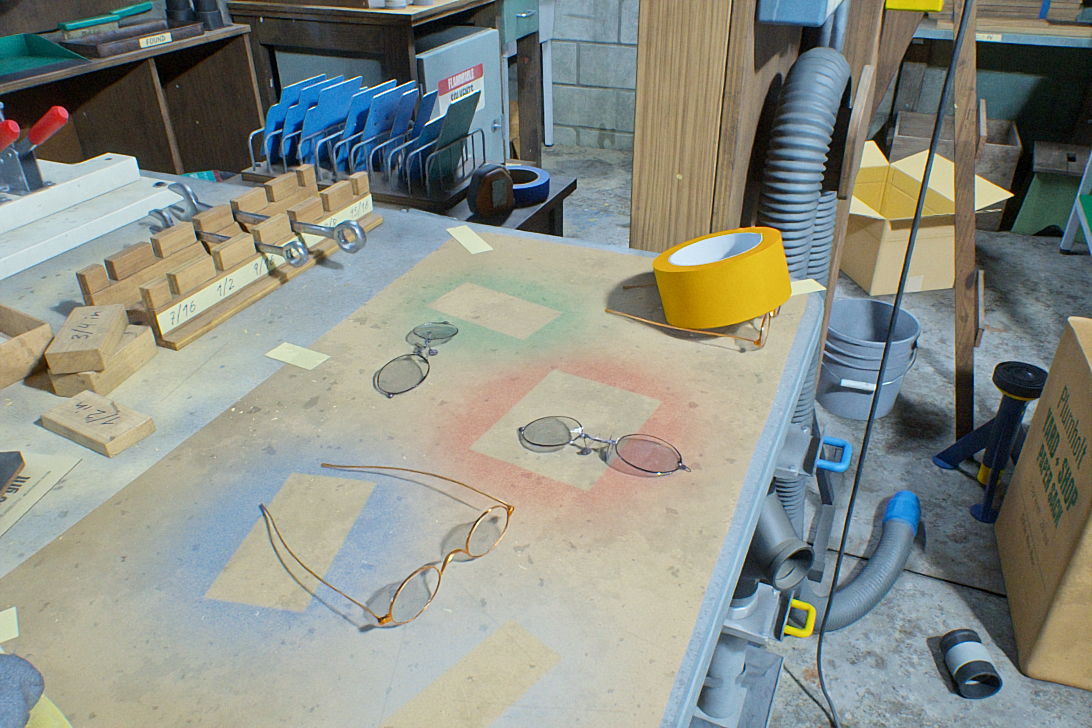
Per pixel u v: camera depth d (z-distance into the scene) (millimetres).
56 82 2272
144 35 2087
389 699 410
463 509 528
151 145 2259
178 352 701
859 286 2840
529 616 453
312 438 594
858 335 2284
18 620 455
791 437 1060
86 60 1965
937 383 2320
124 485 553
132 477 560
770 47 874
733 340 706
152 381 662
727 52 779
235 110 2523
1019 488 1688
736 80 785
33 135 856
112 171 977
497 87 3123
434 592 462
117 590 473
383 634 444
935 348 2482
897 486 1948
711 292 669
